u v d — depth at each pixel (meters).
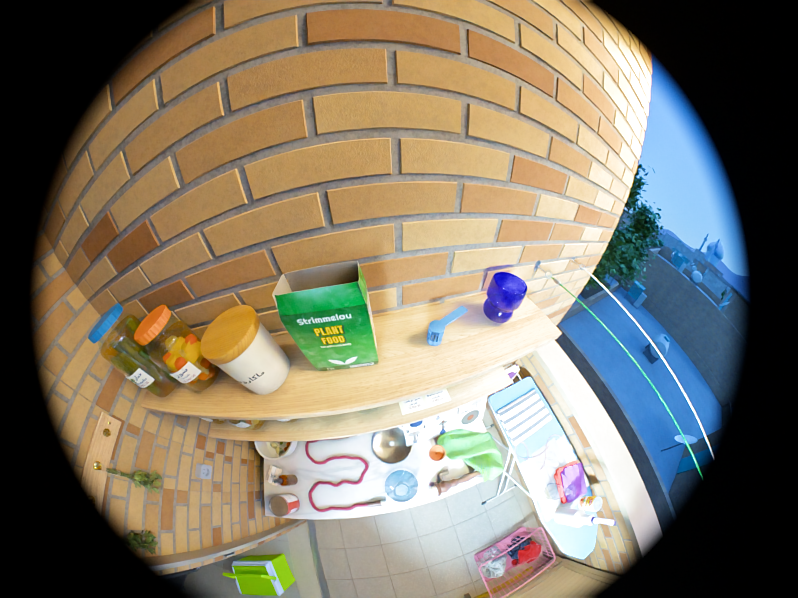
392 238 0.298
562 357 0.800
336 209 0.243
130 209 0.100
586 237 0.409
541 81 0.117
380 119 0.170
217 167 0.147
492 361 0.309
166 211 0.142
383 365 0.322
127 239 0.120
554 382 0.725
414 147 0.204
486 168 0.238
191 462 0.317
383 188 0.238
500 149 0.217
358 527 0.761
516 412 0.737
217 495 0.329
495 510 0.755
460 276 0.394
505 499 0.805
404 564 0.505
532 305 0.413
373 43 0.092
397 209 0.264
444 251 0.341
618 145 0.175
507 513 0.705
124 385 0.181
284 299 0.199
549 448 0.550
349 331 0.246
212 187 0.160
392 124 0.178
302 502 0.476
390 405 0.525
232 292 0.281
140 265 0.160
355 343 0.267
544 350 0.861
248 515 0.397
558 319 0.821
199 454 0.375
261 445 0.614
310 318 0.218
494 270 0.410
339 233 0.270
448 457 0.630
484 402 0.715
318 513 0.446
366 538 0.688
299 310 0.208
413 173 0.232
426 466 0.624
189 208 0.161
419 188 0.248
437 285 0.394
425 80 0.136
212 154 0.131
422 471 0.608
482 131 0.193
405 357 0.333
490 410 1.413
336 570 0.438
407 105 0.161
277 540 0.556
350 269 0.251
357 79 0.126
